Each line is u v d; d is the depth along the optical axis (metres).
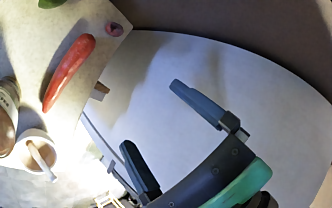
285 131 0.229
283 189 0.176
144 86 0.476
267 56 0.324
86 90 0.217
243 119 0.300
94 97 0.335
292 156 0.196
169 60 0.459
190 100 0.089
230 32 0.353
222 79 0.355
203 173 0.058
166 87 0.432
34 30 0.080
